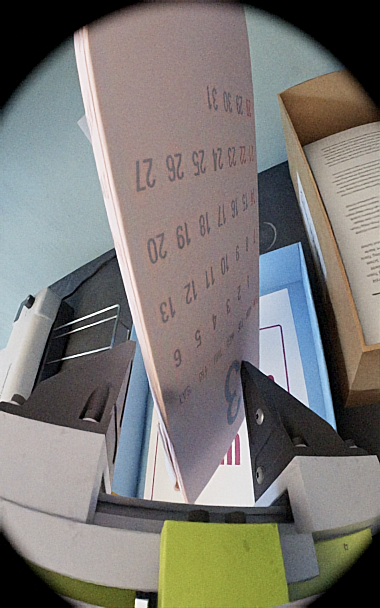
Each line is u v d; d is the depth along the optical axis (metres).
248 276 0.129
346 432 0.211
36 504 0.050
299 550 0.055
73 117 0.381
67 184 0.485
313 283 0.293
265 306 0.309
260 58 0.304
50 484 0.054
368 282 0.211
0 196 0.504
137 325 0.093
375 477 0.074
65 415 0.071
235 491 0.236
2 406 0.066
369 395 0.190
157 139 0.064
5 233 0.596
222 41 0.078
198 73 0.071
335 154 0.298
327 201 0.274
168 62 0.061
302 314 0.280
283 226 0.355
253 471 0.105
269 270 0.290
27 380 0.437
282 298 0.302
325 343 0.256
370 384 0.170
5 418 0.061
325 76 0.273
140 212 0.065
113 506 0.068
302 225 0.338
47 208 0.533
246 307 0.133
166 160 0.068
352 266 0.226
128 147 0.058
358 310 0.207
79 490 0.055
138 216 0.065
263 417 0.103
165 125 0.065
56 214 0.546
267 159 0.420
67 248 0.632
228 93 0.086
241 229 0.113
